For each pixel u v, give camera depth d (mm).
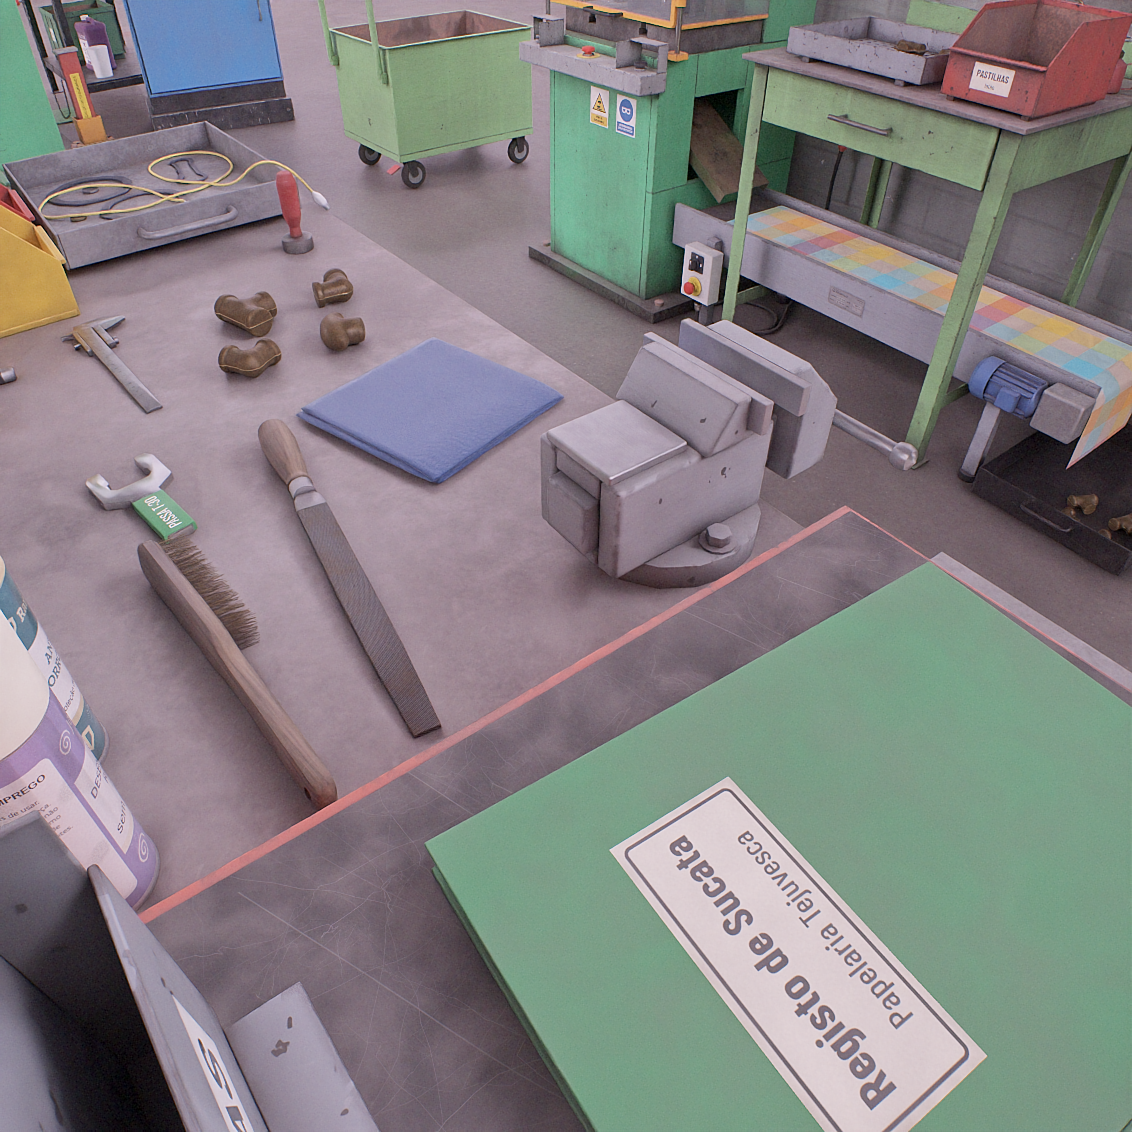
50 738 361
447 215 3546
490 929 299
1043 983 282
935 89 1830
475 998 299
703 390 582
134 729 531
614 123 2607
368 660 575
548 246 3196
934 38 2020
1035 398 1897
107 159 1289
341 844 344
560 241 3093
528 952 292
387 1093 276
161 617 604
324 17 3560
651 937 296
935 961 289
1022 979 283
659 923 300
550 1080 279
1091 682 381
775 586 456
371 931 317
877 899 306
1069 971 285
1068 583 1895
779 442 663
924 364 2625
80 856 396
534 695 406
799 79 2001
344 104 3828
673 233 2718
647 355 616
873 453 2267
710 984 284
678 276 2887
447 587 627
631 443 575
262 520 684
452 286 3028
